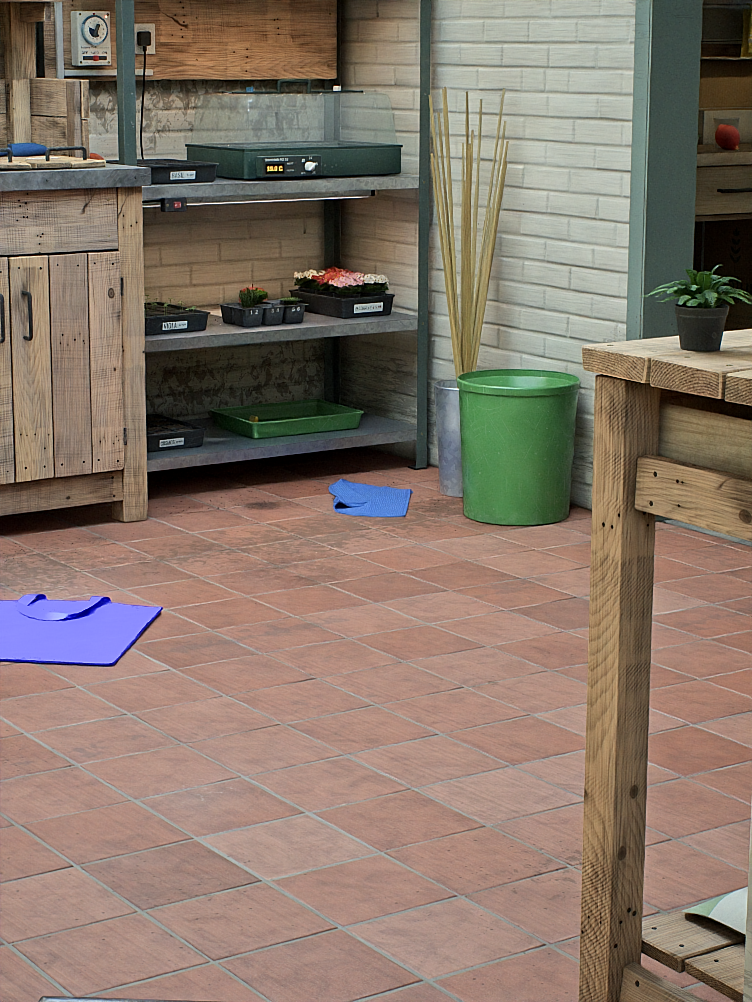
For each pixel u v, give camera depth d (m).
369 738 3.809
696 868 3.215
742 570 5.040
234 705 3.994
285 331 5.869
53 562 5.081
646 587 2.280
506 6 5.723
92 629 4.458
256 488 5.933
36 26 5.848
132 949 2.919
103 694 4.060
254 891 3.122
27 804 3.473
